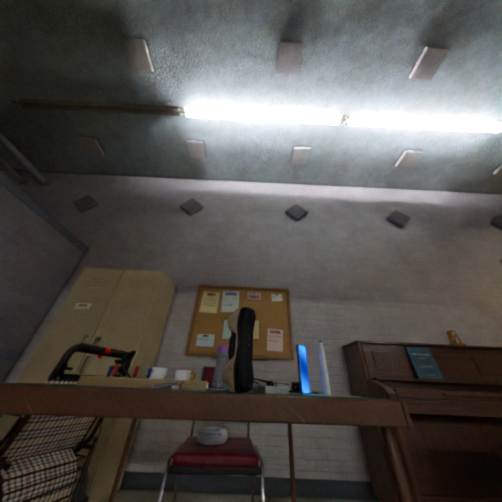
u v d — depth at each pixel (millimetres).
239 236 3112
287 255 2934
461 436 1558
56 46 2416
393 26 2185
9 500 728
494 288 2724
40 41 2386
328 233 3203
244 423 1842
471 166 3478
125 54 2453
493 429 1588
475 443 1537
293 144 3279
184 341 2226
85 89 2763
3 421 1461
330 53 2378
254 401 390
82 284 2091
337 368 2120
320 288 2646
